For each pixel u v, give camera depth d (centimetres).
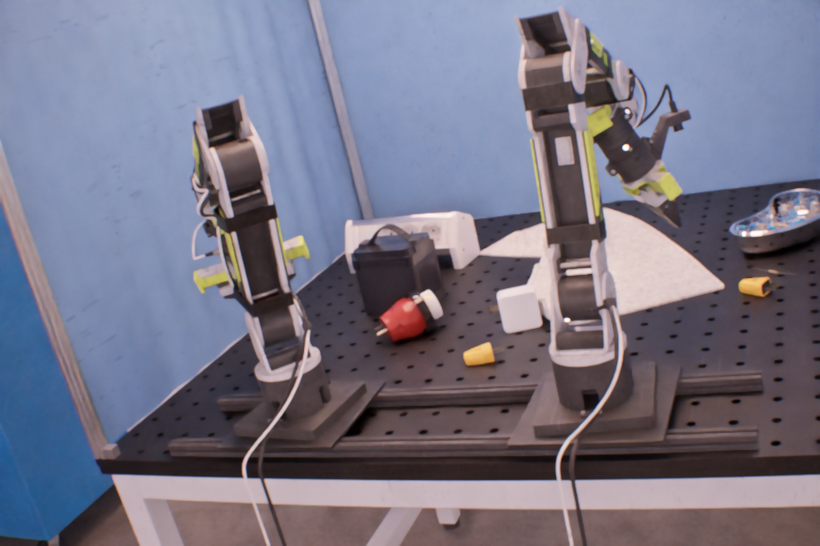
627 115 127.7
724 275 148.5
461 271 183.3
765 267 147.4
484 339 147.6
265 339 125.9
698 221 177.7
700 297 142.4
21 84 131.6
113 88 150.0
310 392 125.7
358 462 118.6
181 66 166.9
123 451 138.8
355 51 214.7
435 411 127.4
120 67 152.0
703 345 126.4
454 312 162.5
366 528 259.4
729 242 162.5
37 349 270.6
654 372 113.4
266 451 125.9
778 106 183.7
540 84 104.1
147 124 157.2
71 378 133.5
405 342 154.5
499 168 211.6
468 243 187.5
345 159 223.3
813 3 173.4
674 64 188.3
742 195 186.8
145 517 140.4
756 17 179.0
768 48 180.3
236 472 127.5
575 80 103.0
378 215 228.7
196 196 138.7
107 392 143.3
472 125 210.6
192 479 133.0
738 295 139.5
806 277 139.4
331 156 216.3
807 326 123.6
